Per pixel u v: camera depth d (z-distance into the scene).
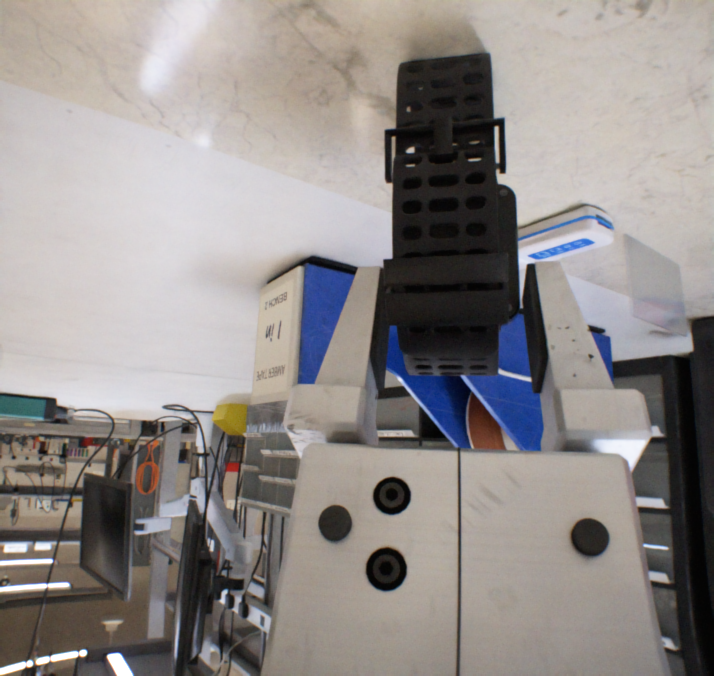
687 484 0.499
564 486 0.095
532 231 0.234
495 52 0.136
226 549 1.447
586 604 0.082
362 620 0.086
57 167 0.207
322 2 0.122
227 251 0.292
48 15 0.126
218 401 1.295
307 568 0.093
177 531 4.836
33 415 1.349
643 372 0.545
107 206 0.242
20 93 0.161
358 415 0.116
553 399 0.113
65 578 6.629
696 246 0.252
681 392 0.522
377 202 0.221
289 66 0.144
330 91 0.154
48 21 0.128
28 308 0.437
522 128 0.168
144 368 0.765
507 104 0.157
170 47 0.138
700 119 0.157
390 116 0.165
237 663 1.681
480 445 0.382
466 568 0.089
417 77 0.126
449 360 0.131
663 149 0.174
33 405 1.353
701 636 0.468
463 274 0.111
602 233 0.217
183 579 1.200
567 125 0.165
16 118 0.174
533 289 0.138
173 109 0.164
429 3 0.121
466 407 0.405
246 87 0.153
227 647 1.820
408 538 0.093
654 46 0.129
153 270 0.329
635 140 0.170
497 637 0.081
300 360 0.277
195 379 0.873
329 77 0.148
